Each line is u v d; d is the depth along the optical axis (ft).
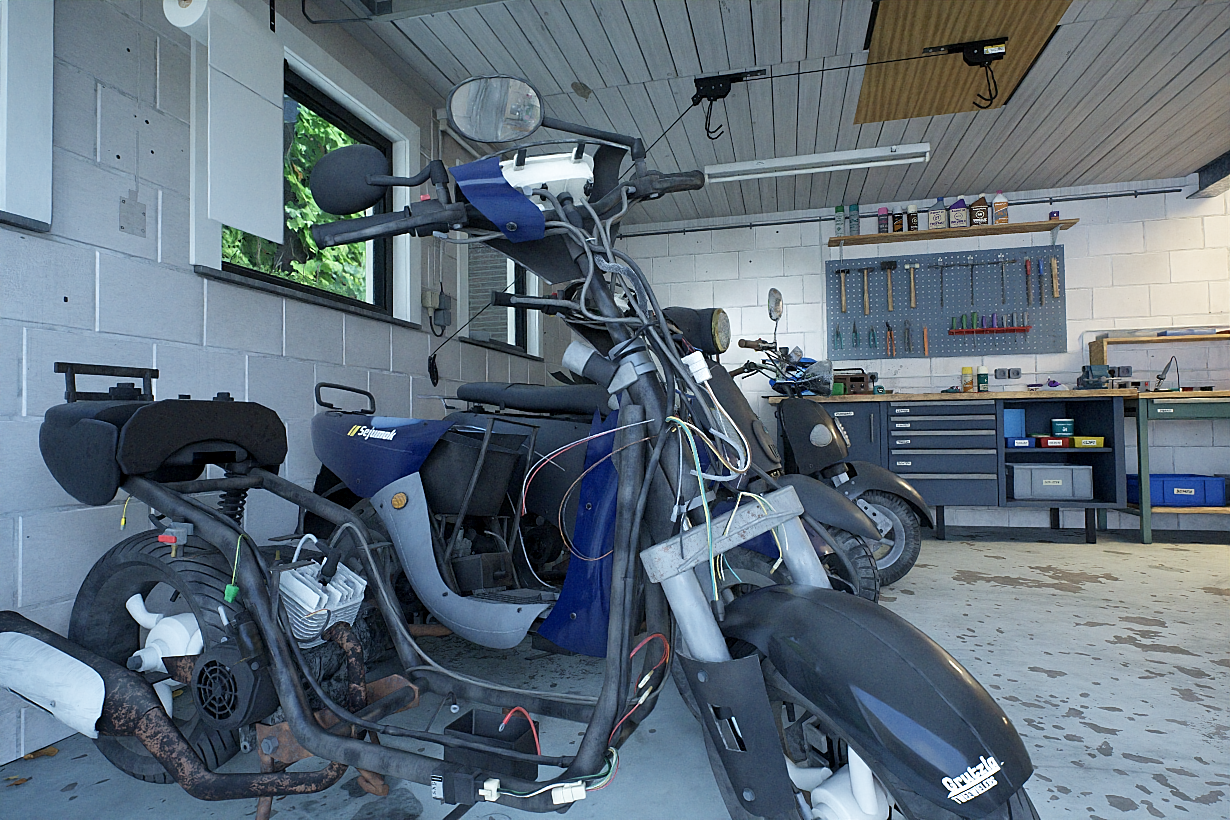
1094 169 13.738
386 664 6.683
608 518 4.820
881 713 2.137
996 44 8.979
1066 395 12.572
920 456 13.286
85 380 5.345
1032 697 5.675
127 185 5.722
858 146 12.447
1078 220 14.167
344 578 3.953
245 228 5.419
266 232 5.639
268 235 5.660
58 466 3.926
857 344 15.716
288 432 7.509
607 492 4.804
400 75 9.732
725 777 3.182
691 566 2.720
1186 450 14.166
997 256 15.052
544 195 3.206
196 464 4.236
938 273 15.335
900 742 2.082
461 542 6.495
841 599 2.545
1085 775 4.416
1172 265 14.308
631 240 17.151
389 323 9.503
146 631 5.809
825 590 2.647
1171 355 14.273
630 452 3.048
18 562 4.872
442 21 8.464
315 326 7.976
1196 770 4.460
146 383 4.852
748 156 12.838
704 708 2.667
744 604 2.786
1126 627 7.555
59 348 5.159
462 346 11.600
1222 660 6.483
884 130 11.786
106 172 5.546
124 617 4.521
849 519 6.580
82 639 4.425
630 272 3.017
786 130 11.728
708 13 8.374
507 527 6.997
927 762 2.037
